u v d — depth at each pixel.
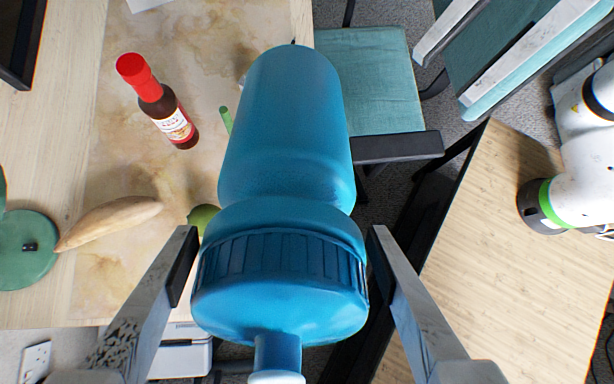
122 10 0.714
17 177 0.612
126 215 0.557
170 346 0.907
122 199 0.566
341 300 0.105
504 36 0.645
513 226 0.825
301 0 0.751
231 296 0.102
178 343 0.920
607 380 1.287
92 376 0.066
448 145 1.499
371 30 1.037
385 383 0.718
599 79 0.608
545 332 0.765
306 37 0.727
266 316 0.106
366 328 1.139
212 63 0.695
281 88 0.172
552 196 0.738
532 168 0.869
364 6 1.665
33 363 0.779
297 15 0.740
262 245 0.105
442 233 0.810
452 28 0.117
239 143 0.151
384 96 0.977
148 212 0.575
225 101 0.675
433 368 0.073
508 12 0.628
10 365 0.724
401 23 1.653
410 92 0.989
